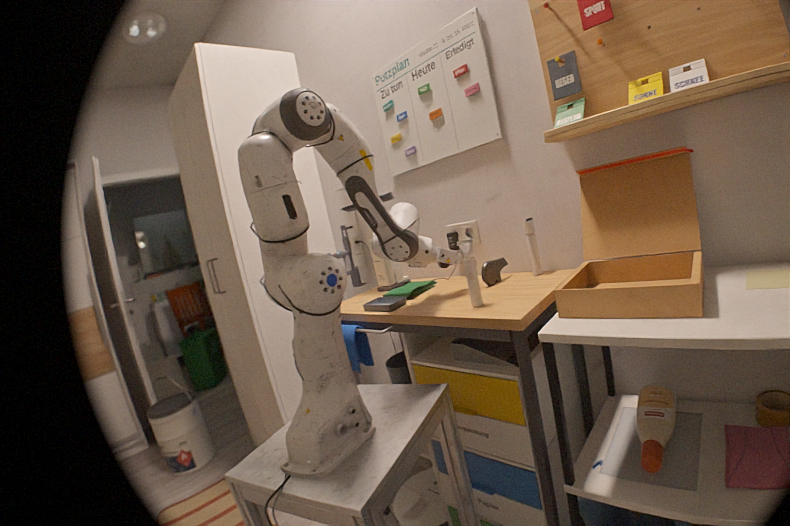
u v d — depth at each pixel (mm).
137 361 2069
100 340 2122
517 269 1207
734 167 777
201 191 1635
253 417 1874
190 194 1777
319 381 720
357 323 1197
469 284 934
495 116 1125
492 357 923
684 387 942
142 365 2087
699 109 798
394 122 1404
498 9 1058
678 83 760
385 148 1487
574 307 758
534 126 1068
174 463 1873
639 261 866
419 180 1404
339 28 1520
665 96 750
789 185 710
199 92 1428
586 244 958
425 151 1334
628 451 819
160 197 4659
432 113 1269
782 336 471
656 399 882
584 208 977
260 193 666
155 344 4297
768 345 484
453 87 1200
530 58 1031
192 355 3223
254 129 757
